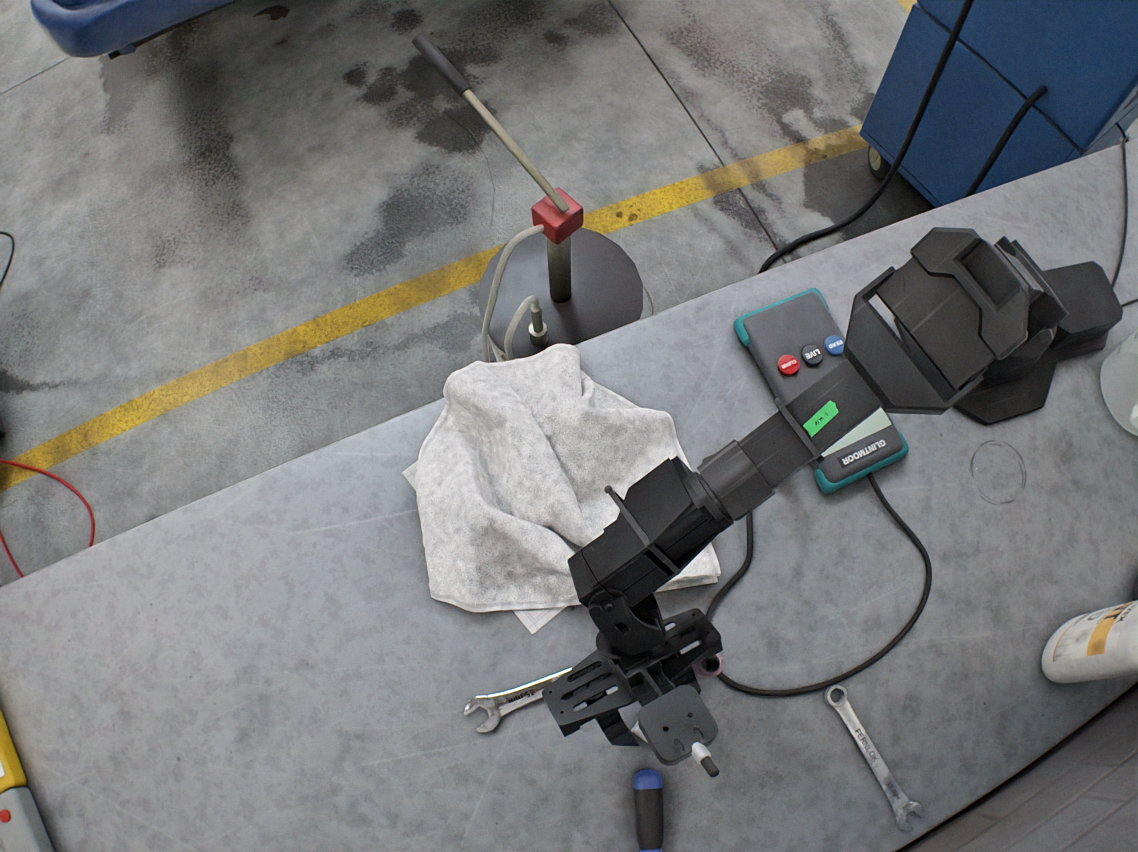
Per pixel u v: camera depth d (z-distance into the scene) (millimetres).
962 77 1475
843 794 686
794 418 542
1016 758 688
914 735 702
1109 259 888
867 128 1846
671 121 2063
